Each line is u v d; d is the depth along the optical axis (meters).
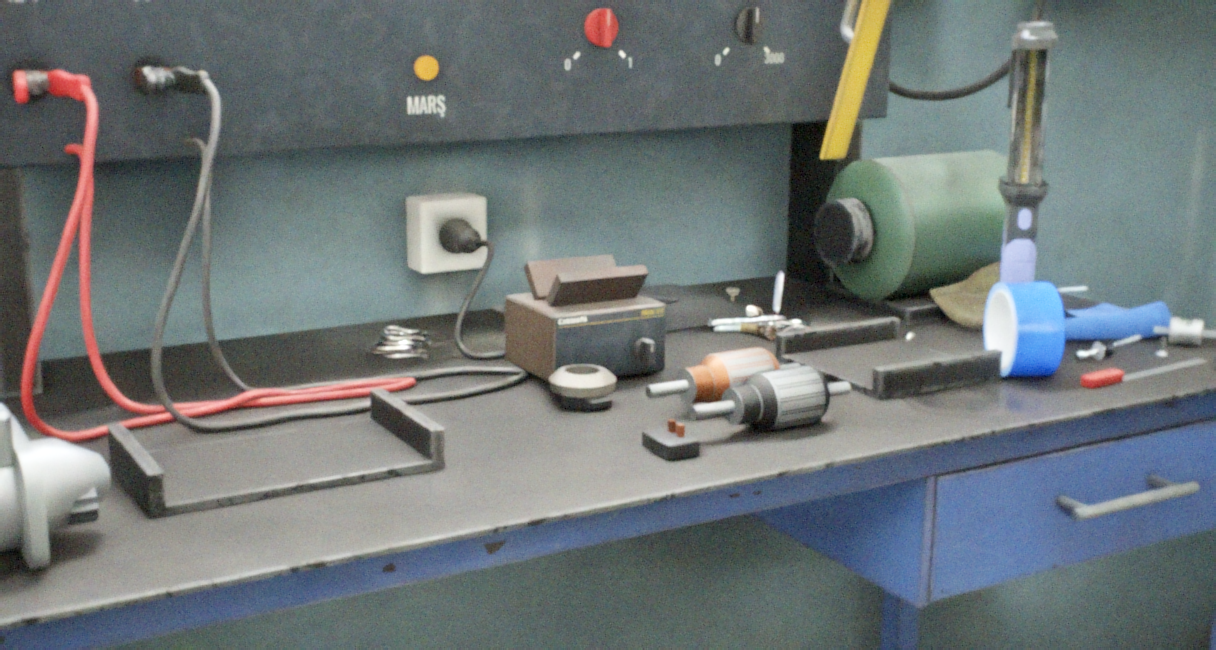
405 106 1.574
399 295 1.782
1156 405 1.522
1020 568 1.475
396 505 1.172
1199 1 2.347
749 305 1.858
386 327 1.605
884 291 1.784
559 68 1.653
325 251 1.724
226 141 1.489
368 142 1.562
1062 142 2.267
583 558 1.997
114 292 1.616
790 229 1.987
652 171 1.918
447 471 1.250
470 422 1.382
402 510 1.161
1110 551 1.537
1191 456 1.568
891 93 2.083
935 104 2.127
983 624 2.414
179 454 1.263
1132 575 2.573
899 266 1.751
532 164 1.831
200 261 1.655
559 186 1.856
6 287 1.426
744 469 1.260
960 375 1.508
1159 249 2.427
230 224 1.662
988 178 1.803
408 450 1.277
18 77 1.302
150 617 1.042
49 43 1.388
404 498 1.187
